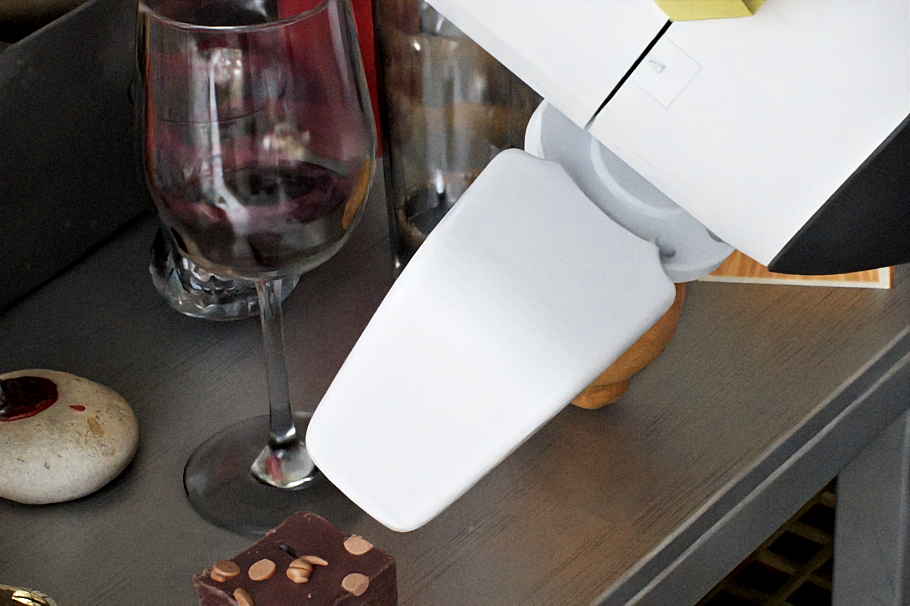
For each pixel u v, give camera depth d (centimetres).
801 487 94.9
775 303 100.1
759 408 94.2
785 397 94.7
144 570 87.7
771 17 48.2
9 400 92.4
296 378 97.2
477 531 88.7
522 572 86.7
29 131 100.1
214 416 95.3
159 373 97.9
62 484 90.4
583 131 68.1
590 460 91.9
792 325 98.7
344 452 64.5
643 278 64.6
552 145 67.2
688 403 94.6
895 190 49.1
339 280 103.0
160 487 91.7
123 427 92.4
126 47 103.6
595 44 49.8
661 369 96.6
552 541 88.1
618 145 51.9
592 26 49.6
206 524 89.8
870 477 108.2
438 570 87.0
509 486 90.8
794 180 49.3
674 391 95.3
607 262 64.3
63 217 103.2
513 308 62.1
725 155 49.7
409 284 62.0
